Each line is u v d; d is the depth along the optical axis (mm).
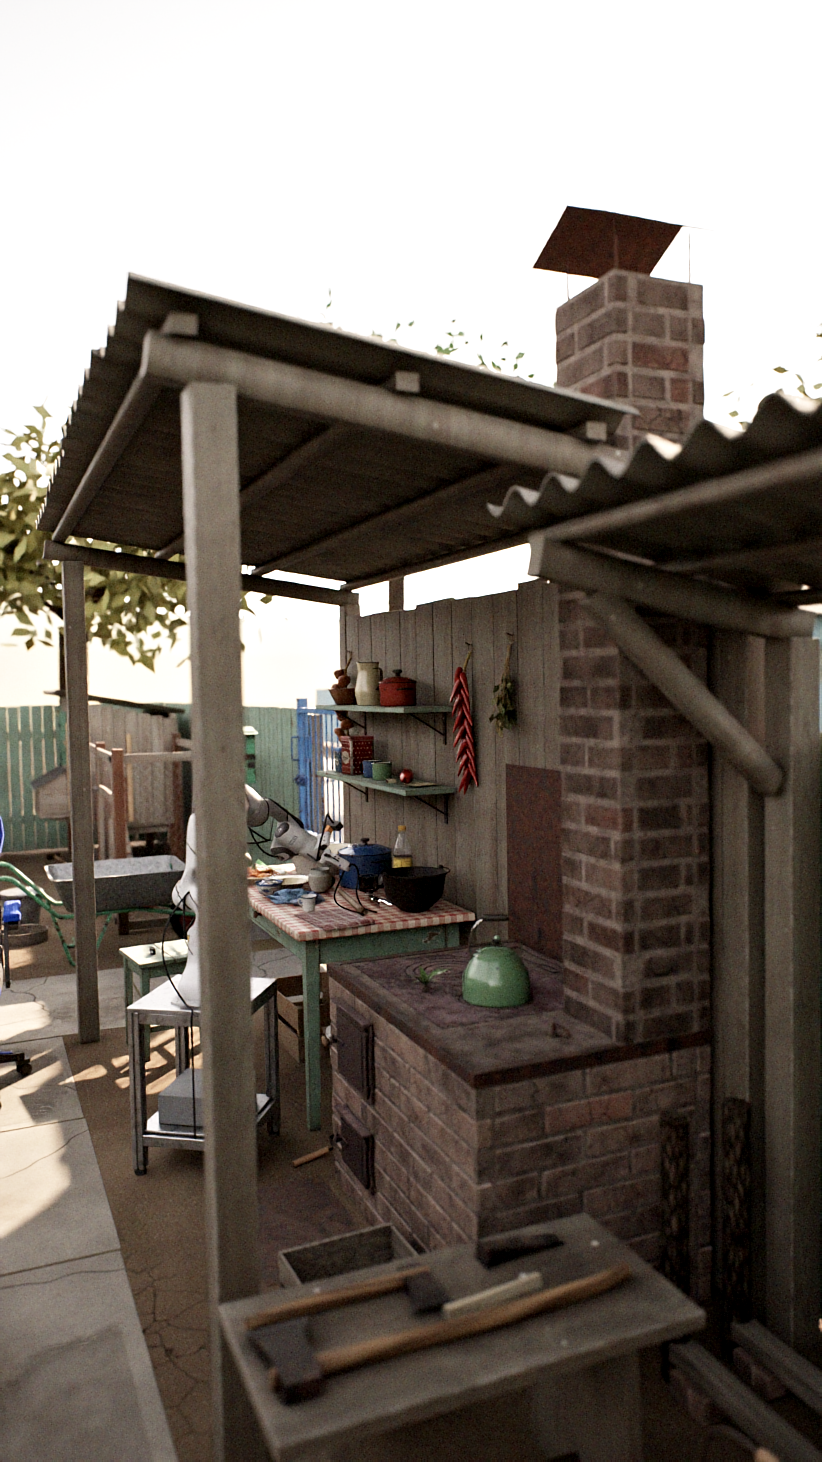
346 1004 3177
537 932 3499
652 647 2248
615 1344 1818
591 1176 2532
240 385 2023
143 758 6873
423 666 4303
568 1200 2508
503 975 2878
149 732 9124
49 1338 2579
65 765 9462
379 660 4763
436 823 4245
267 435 2721
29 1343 2560
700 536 2200
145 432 2871
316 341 2092
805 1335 2468
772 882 2458
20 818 10345
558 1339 1822
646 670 2283
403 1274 1982
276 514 3802
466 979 2926
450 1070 2503
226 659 2013
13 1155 3604
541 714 3432
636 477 1808
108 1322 2640
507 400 2282
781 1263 2475
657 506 1835
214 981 2027
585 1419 2001
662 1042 2593
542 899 3460
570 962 2766
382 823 4805
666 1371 2372
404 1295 1964
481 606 3801
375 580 4788
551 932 3414
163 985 3669
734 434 1532
